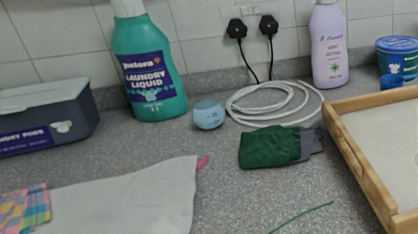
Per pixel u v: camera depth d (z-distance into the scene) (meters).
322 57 0.790
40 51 0.686
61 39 0.691
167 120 0.714
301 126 0.653
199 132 0.663
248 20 0.811
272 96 0.805
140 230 0.436
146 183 0.513
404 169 0.489
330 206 0.463
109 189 0.513
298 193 0.490
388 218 0.376
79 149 0.623
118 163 0.577
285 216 0.450
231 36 0.788
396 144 0.549
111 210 0.471
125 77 0.664
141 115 0.697
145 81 0.664
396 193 0.443
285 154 0.541
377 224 0.431
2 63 0.671
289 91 0.804
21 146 0.603
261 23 0.802
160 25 0.746
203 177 0.533
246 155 0.545
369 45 0.963
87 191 0.511
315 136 0.616
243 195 0.491
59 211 0.473
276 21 0.815
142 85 0.666
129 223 0.447
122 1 0.602
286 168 0.546
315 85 0.830
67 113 0.615
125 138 0.653
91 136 0.665
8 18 0.646
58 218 0.460
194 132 0.663
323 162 0.556
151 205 0.479
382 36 0.967
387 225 0.385
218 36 0.801
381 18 0.941
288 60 0.880
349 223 0.434
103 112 0.762
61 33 0.686
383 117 0.634
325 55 0.789
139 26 0.631
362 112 0.656
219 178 0.529
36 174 0.557
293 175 0.528
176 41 0.772
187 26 0.767
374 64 0.984
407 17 0.971
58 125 0.617
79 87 0.641
